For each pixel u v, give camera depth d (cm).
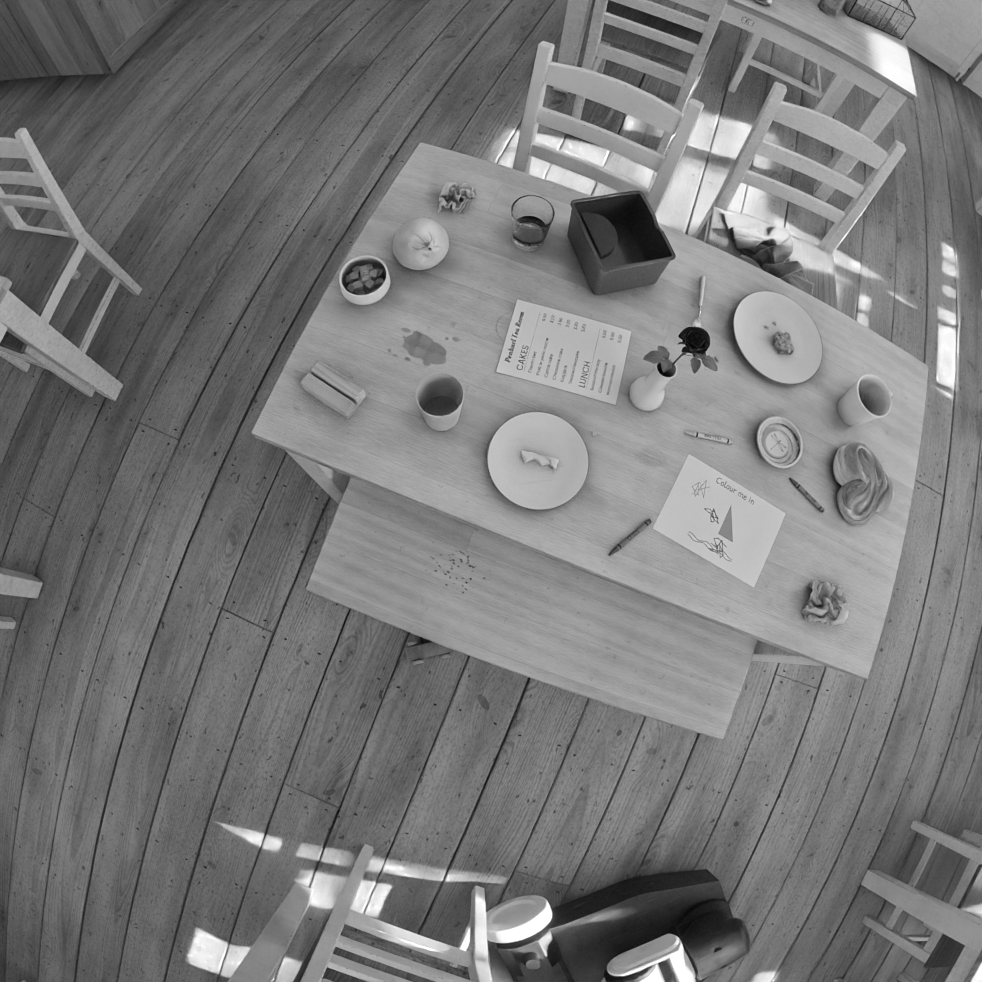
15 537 172.3
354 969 92.8
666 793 168.6
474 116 207.3
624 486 106.5
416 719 169.9
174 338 186.7
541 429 106.8
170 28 218.1
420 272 112.1
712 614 103.3
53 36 179.1
